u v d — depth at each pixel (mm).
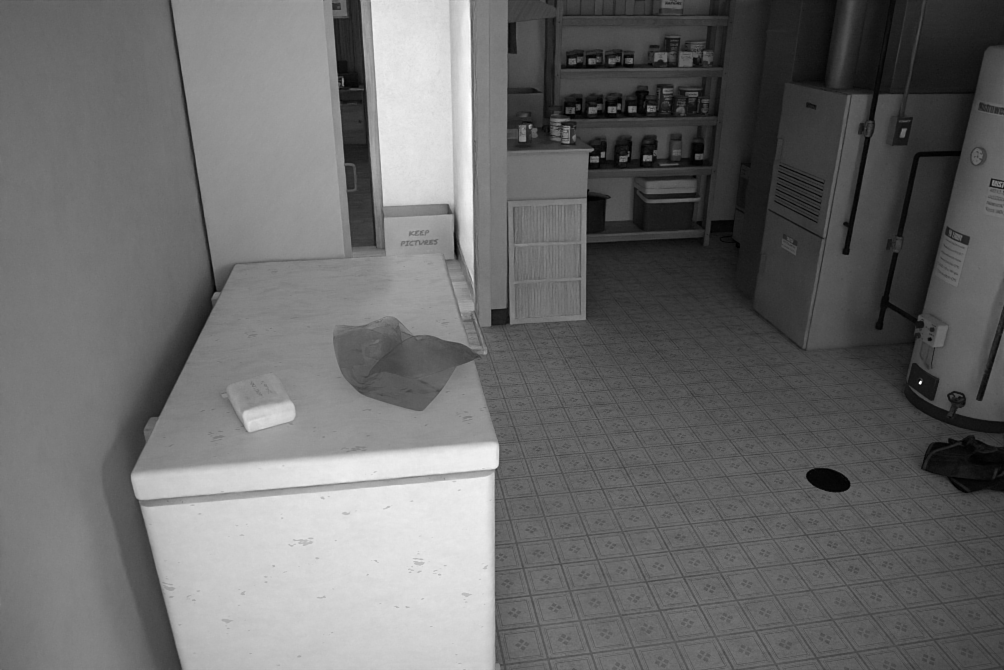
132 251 1502
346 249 2329
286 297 1890
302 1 1910
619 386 3278
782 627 2014
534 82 4805
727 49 4605
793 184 3574
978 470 2571
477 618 1425
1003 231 2642
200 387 1452
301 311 1806
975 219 2715
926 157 3283
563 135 3720
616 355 3562
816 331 3565
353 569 1331
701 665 1900
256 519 1256
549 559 2267
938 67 3152
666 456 2777
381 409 1376
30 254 1061
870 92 3185
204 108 1977
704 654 1932
